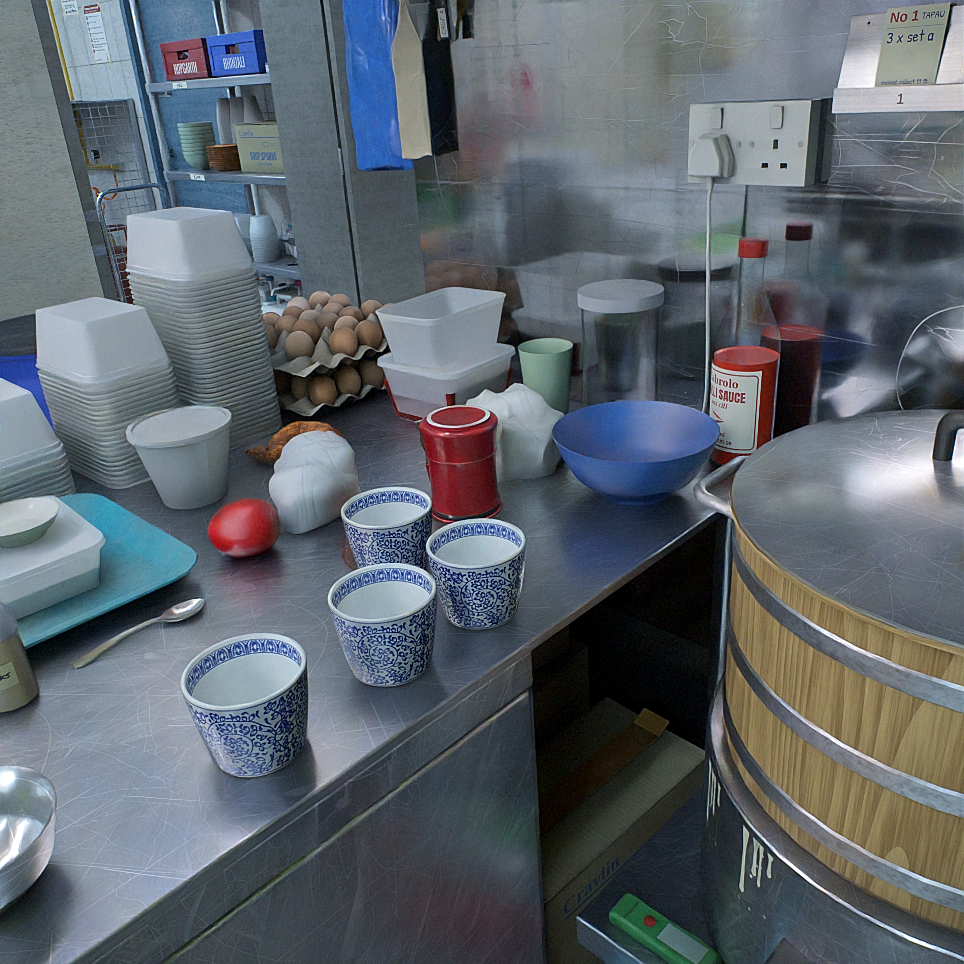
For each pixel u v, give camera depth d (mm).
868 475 718
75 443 1191
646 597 1390
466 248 1398
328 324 1430
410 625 713
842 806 663
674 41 1042
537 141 1230
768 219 1039
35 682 761
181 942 588
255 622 846
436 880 787
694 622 1339
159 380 1157
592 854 1156
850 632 608
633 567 893
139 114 5096
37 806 599
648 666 1458
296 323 1410
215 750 643
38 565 850
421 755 723
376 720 705
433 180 1396
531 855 897
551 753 1330
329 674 764
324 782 646
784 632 669
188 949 598
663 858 993
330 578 912
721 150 996
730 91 1017
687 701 1424
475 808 803
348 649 730
